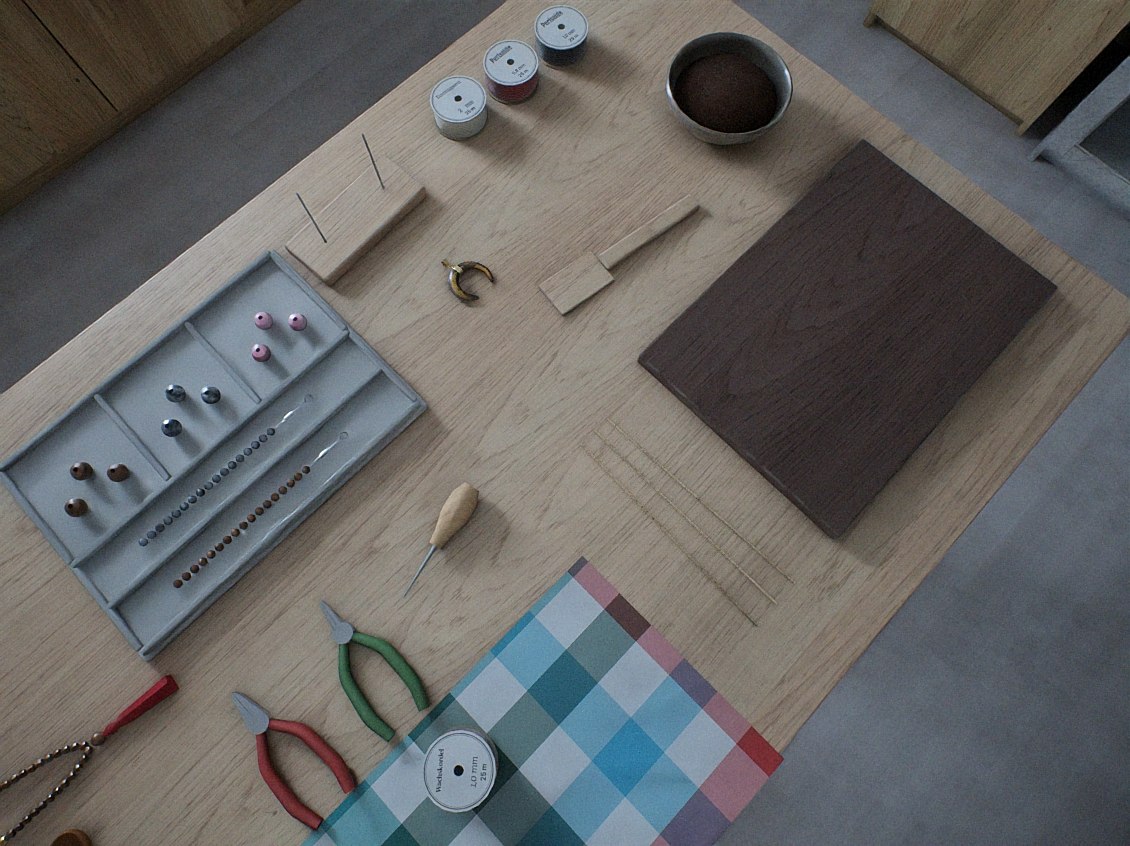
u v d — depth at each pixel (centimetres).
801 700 60.1
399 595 62.3
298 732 58.1
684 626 61.7
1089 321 70.0
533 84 75.9
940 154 175.9
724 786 58.1
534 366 68.4
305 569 62.9
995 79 169.3
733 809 57.6
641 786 58.1
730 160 75.0
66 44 148.6
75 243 167.9
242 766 58.4
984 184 173.6
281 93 180.1
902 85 181.7
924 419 65.2
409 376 68.0
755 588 62.6
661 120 76.4
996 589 146.5
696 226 72.8
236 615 61.8
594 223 72.8
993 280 69.2
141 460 64.8
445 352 68.7
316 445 65.3
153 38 161.2
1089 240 169.4
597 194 73.8
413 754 58.7
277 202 73.3
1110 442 155.4
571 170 74.6
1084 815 134.8
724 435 65.0
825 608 62.2
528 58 74.9
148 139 176.1
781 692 60.2
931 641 143.5
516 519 64.2
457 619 61.8
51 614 61.7
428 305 70.1
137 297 70.2
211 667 60.6
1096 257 168.1
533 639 61.3
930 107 179.9
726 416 65.2
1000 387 68.0
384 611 61.9
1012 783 136.3
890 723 139.2
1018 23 156.9
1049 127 178.3
